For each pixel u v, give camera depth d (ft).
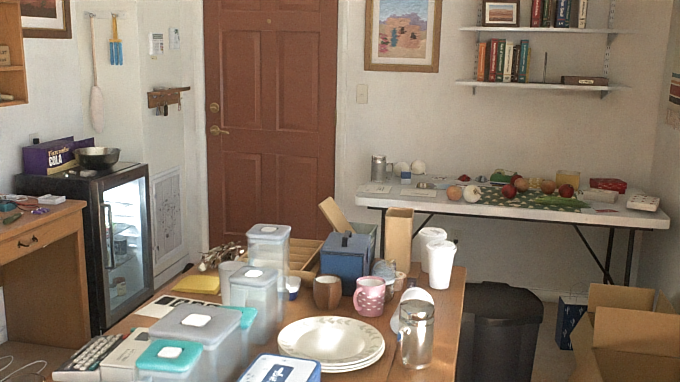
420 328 5.051
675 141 10.533
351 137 13.059
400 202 10.684
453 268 7.442
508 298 8.745
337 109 12.963
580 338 9.890
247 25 13.034
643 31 11.477
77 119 12.229
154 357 4.058
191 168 13.986
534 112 12.180
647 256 11.750
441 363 5.249
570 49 11.804
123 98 12.100
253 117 13.438
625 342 8.758
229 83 13.393
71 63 11.936
